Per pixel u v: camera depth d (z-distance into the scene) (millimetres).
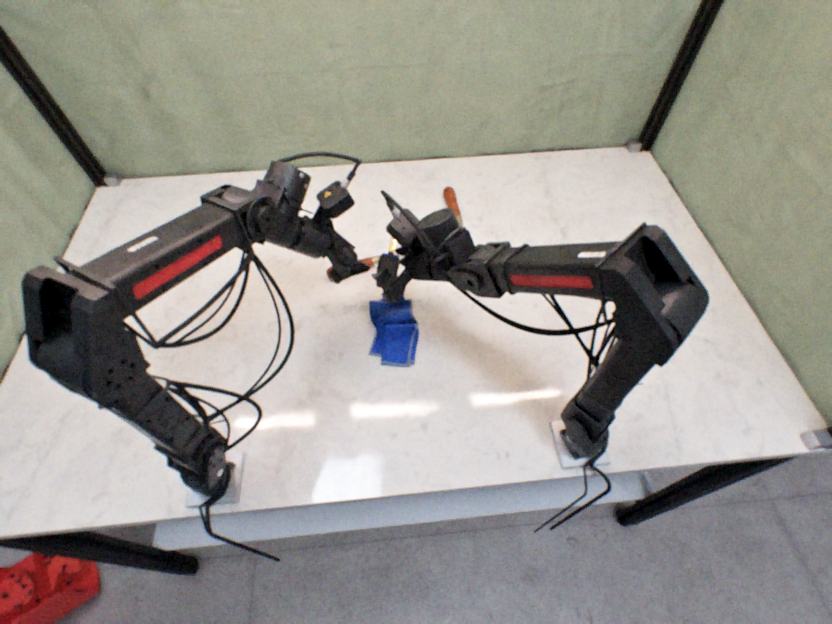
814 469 1606
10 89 926
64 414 808
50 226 1002
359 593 1394
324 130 1132
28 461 760
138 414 493
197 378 849
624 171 1201
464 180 1182
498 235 1064
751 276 934
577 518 1516
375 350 880
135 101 1031
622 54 1049
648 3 963
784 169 835
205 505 710
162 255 455
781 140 838
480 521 1512
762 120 877
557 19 973
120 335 417
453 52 1008
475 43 994
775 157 854
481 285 628
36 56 935
